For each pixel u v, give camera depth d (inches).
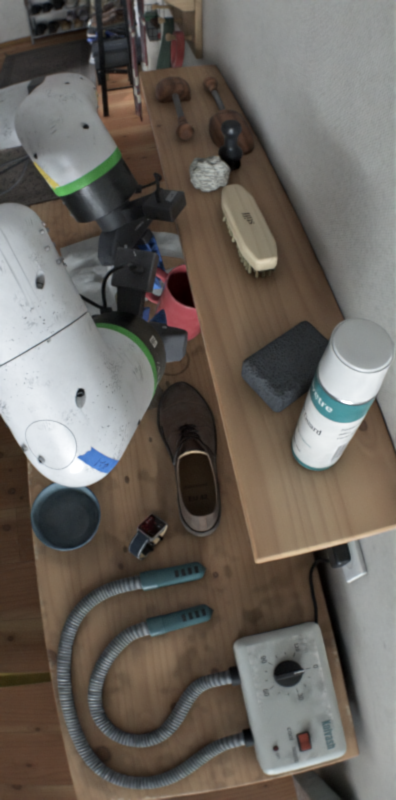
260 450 19.92
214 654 29.63
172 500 34.72
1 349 13.41
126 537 33.44
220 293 23.70
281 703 24.51
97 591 30.80
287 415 20.64
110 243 26.06
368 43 13.90
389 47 12.79
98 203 23.95
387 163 15.63
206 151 29.49
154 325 23.10
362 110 16.13
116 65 97.83
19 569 59.88
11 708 50.90
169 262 45.19
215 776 25.48
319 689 24.82
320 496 18.98
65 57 131.45
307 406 16.59
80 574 32.15
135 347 17.98
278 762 22.71
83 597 31.39
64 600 31.25
